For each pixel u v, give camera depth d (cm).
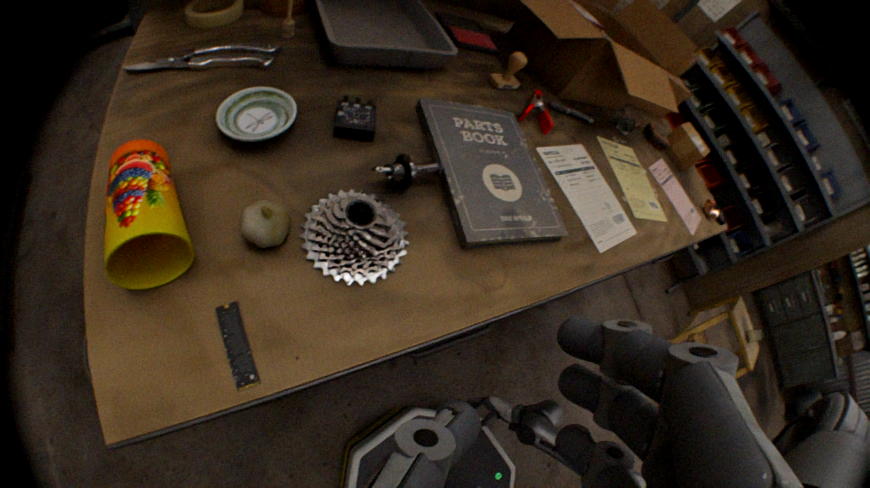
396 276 32.6
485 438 93.8
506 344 137.0
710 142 164.2
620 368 7.9
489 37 55.7
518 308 37.7
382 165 32.7
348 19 42.3
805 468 15.5
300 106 34.0
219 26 32.4
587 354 9.4
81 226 76.6
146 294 22.1
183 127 27.1
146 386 20.2
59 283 68.4
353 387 107.3
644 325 8.5
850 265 207.0
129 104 24.3
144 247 22.4
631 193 58.2
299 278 28.6
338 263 30.2
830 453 14.0
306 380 26.3
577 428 10.9
